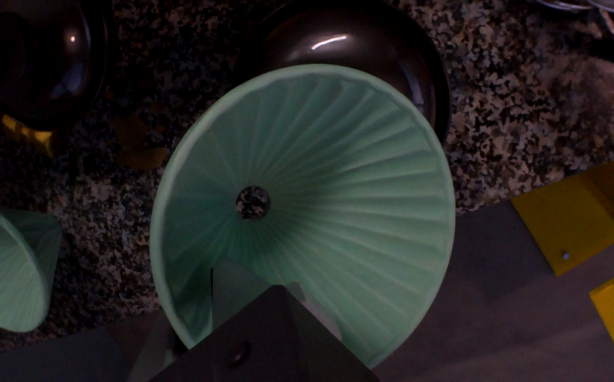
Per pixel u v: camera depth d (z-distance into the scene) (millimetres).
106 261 409
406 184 193
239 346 90
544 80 275
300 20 228
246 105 151
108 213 387
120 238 395
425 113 231
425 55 230
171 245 149
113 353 1656
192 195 158
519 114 287
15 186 402
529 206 1145
